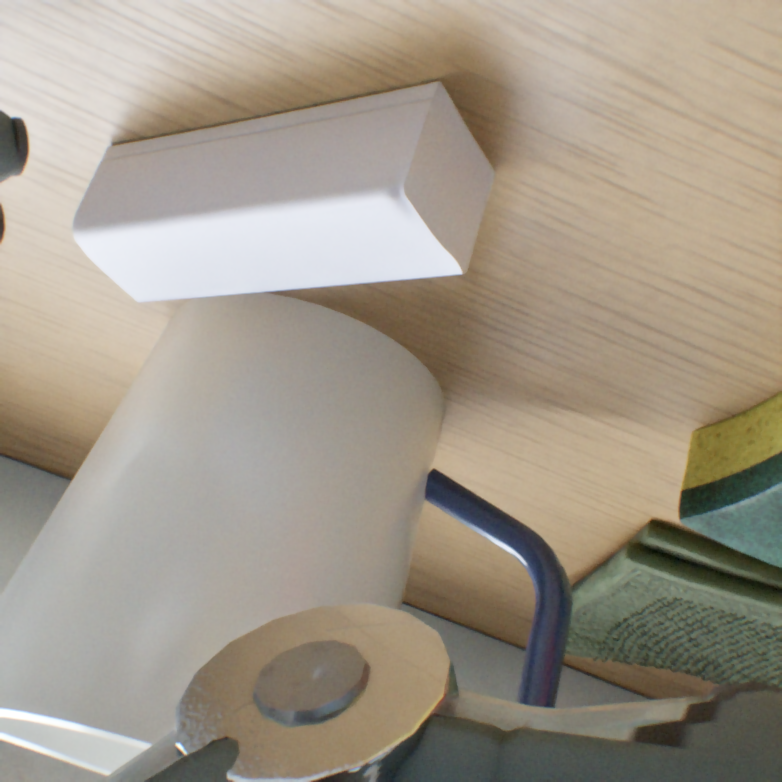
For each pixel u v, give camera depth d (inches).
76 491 11.81
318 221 8.44
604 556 15.76
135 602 10.14
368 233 8.39
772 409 10.75
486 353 11.66
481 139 8.76
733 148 8.12
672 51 7.50
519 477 14.21
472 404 12.78
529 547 12.03
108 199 9.74
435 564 18.17
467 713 2.36
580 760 2.07
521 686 11.48
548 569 11.90
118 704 9.67
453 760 2.16
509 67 8.01
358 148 8.33
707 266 9.38
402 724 2.22
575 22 7.51
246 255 9.19
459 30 7.84
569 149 8.58
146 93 9.45
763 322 9.86
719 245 9.10
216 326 11.80
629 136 8.29
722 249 9.14
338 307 11.68
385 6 7.84
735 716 2.12
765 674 17.04
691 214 8.86
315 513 10.78
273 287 9.54
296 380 11.29
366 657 2.45
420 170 8.07
